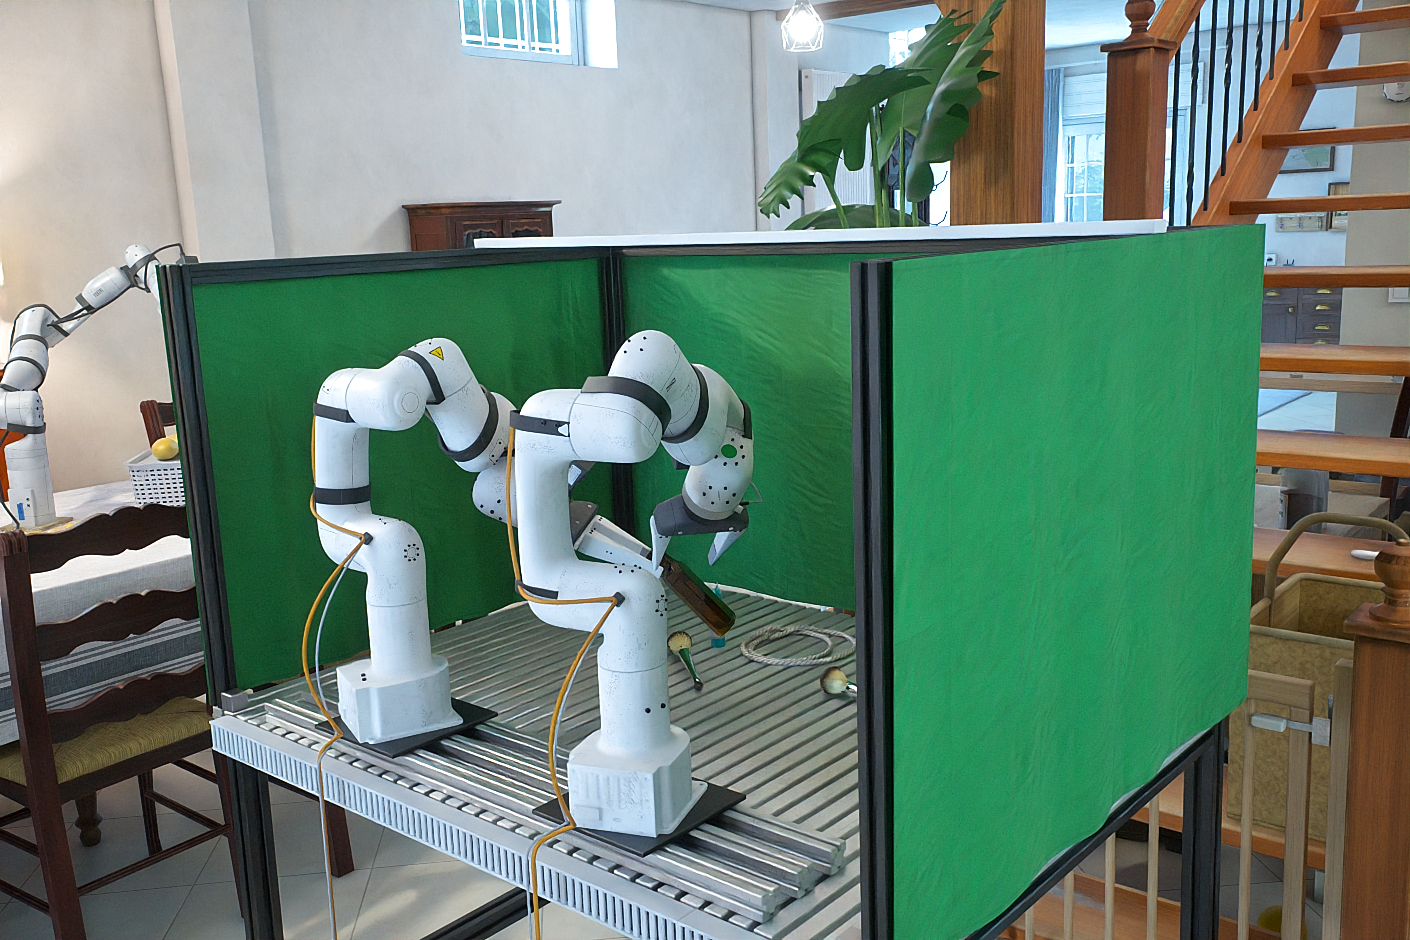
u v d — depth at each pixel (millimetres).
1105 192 3148
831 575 2350
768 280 2318
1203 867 1908
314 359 2085
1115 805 1585
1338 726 1905
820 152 2579
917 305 1113
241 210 5613
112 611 2570
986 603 1257
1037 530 1315
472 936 2389
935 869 1242
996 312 1219
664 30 7753
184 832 3292
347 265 2075
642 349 1445
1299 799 1966
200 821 2958
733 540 1806
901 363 1101
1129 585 1532
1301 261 10266
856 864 1436
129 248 3598
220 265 1907
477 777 1631
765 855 1400
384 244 6340
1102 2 8646
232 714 1960
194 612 2725
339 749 1800
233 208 5583
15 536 2389
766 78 8372
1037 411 1290
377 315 2167
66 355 5219
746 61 8381
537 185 7079
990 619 1264
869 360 1107
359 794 1708
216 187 5515
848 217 3317
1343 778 1914
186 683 2735
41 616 2625
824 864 1415
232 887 3007
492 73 6766
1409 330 4693
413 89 6391
